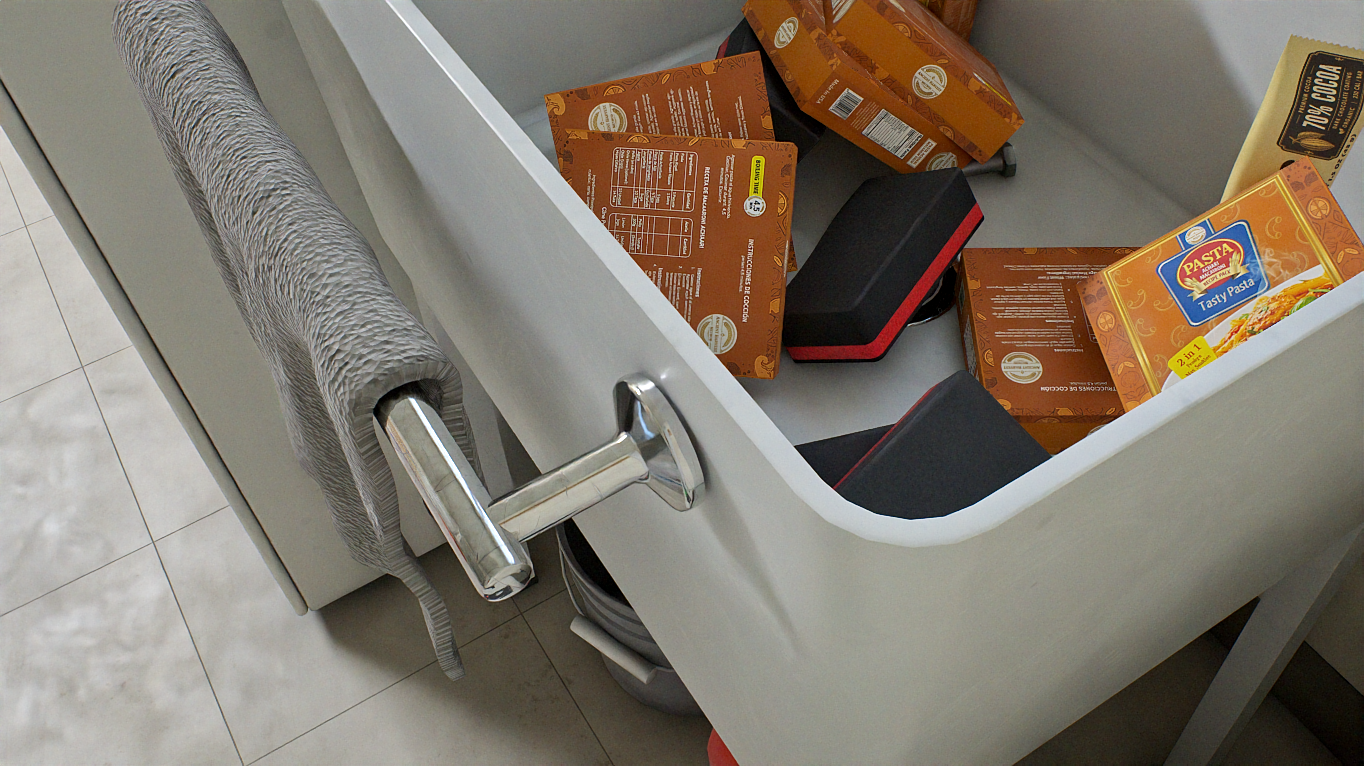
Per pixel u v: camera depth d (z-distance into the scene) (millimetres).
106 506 1385
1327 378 381
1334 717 1119
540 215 403
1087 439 313
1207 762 1028
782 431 703
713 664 530
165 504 1383
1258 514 482
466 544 359
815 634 364
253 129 471
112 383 1500
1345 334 354
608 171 677
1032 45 853
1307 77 629
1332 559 791
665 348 348
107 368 1516
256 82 820
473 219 513
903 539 297
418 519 1243
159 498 1388
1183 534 430
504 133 400
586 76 896
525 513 366
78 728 1217
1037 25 841
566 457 608
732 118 709
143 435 1447
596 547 672
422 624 1273
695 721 1193
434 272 702
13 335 1558
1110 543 378
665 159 670
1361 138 665
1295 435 415
